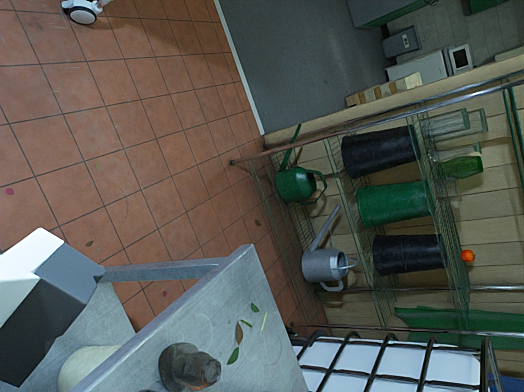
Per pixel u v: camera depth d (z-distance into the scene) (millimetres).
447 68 5254
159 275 1020
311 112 3264
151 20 1879
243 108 2419
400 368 1624
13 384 57
